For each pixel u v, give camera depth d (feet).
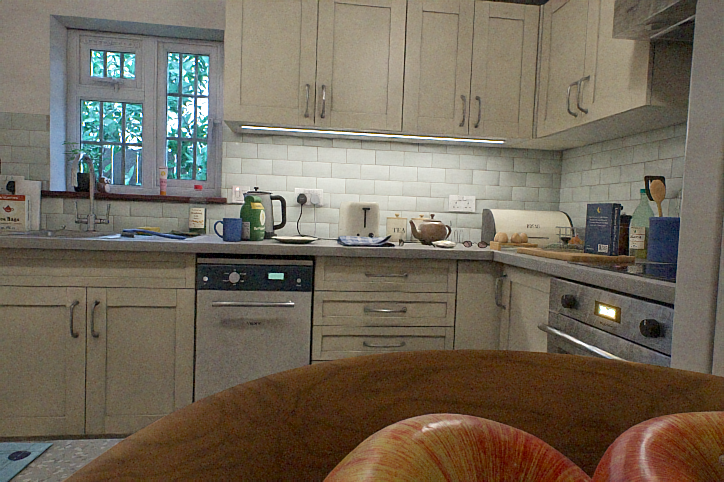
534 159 8.827
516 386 0.645
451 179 8.651
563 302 4.790
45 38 7.701
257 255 6.899
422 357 0.638
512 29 7.592
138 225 8.020
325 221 8.407
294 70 7.205
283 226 7.580
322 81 7.239
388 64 7.374
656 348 3.651
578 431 0.624
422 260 6.717
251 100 7.150
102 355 6.248
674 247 5.649
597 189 7.809
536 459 0.319
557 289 5.044
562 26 7.052
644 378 0.616
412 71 7.402
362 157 8.428
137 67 8.454
